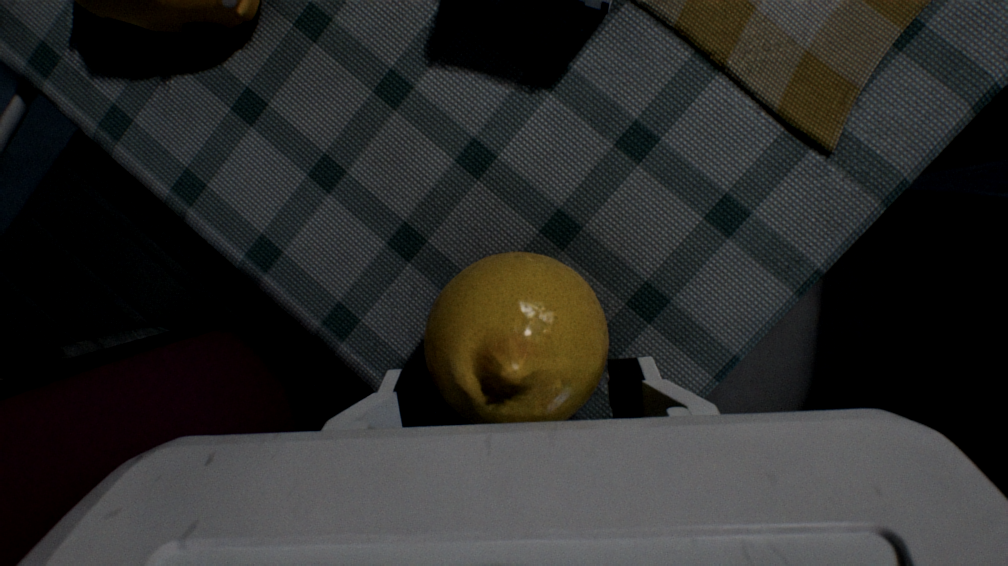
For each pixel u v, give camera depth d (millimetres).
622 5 224
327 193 244
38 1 258
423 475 130
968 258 1028
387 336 244
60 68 258
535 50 229
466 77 234
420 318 242
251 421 220
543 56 229
